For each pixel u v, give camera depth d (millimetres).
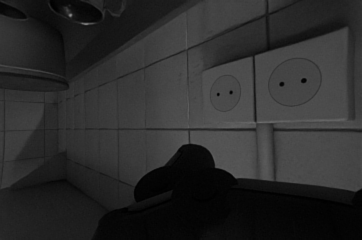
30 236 528
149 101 478
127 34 511
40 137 1131
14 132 1063
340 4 217
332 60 189
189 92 376
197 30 362
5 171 1041
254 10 283
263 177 251
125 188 565
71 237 500
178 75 400
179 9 371
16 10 485
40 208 688
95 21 395
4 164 1039
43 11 536
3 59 521
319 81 196
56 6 367
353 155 207
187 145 73
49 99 1166
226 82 274
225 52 317
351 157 208
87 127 804
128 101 554
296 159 243
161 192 54
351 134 207
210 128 343
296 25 244
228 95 271
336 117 187
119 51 571
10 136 1053
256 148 279
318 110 197
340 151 213
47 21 582
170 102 419
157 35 453
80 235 505
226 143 315
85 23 397
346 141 210
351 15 211
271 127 251
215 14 333
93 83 754
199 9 359
